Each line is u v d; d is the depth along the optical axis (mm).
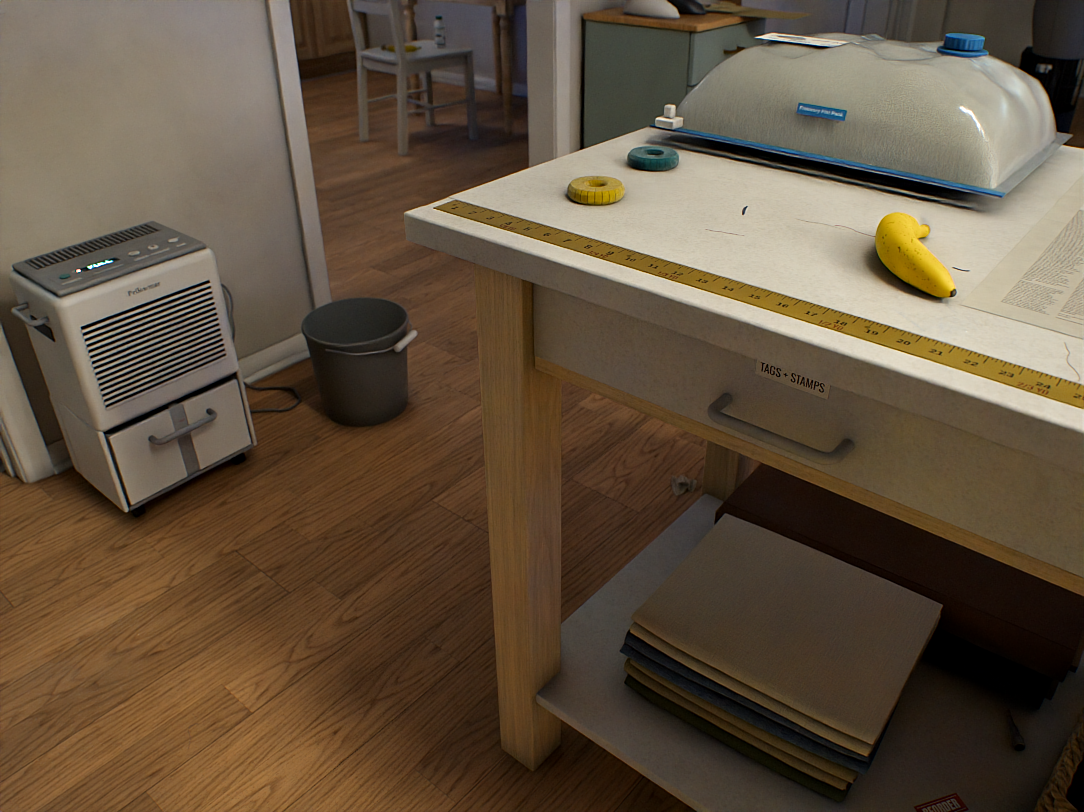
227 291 2230
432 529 1850
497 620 1221
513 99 5324
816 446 765
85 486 1987
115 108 1873
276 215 2292
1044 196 940
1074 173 1015
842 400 729
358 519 1881
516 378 973
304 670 1523
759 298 715
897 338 653
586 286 778
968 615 1225
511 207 913
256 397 2322
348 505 1922
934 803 1091
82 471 1924
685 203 919
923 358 628
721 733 1167
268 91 2148
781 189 959
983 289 727
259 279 2319
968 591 1259
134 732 1408
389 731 1412
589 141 3136
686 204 916
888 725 1197
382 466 2047
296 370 2445
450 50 4271
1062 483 632
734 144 1117
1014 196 940
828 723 1033
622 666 1298
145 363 1743
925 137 920
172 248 1747
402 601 1668
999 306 699
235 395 1946
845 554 1335
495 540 1138
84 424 1759
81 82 1798
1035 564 677
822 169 1023
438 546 1804
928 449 694
